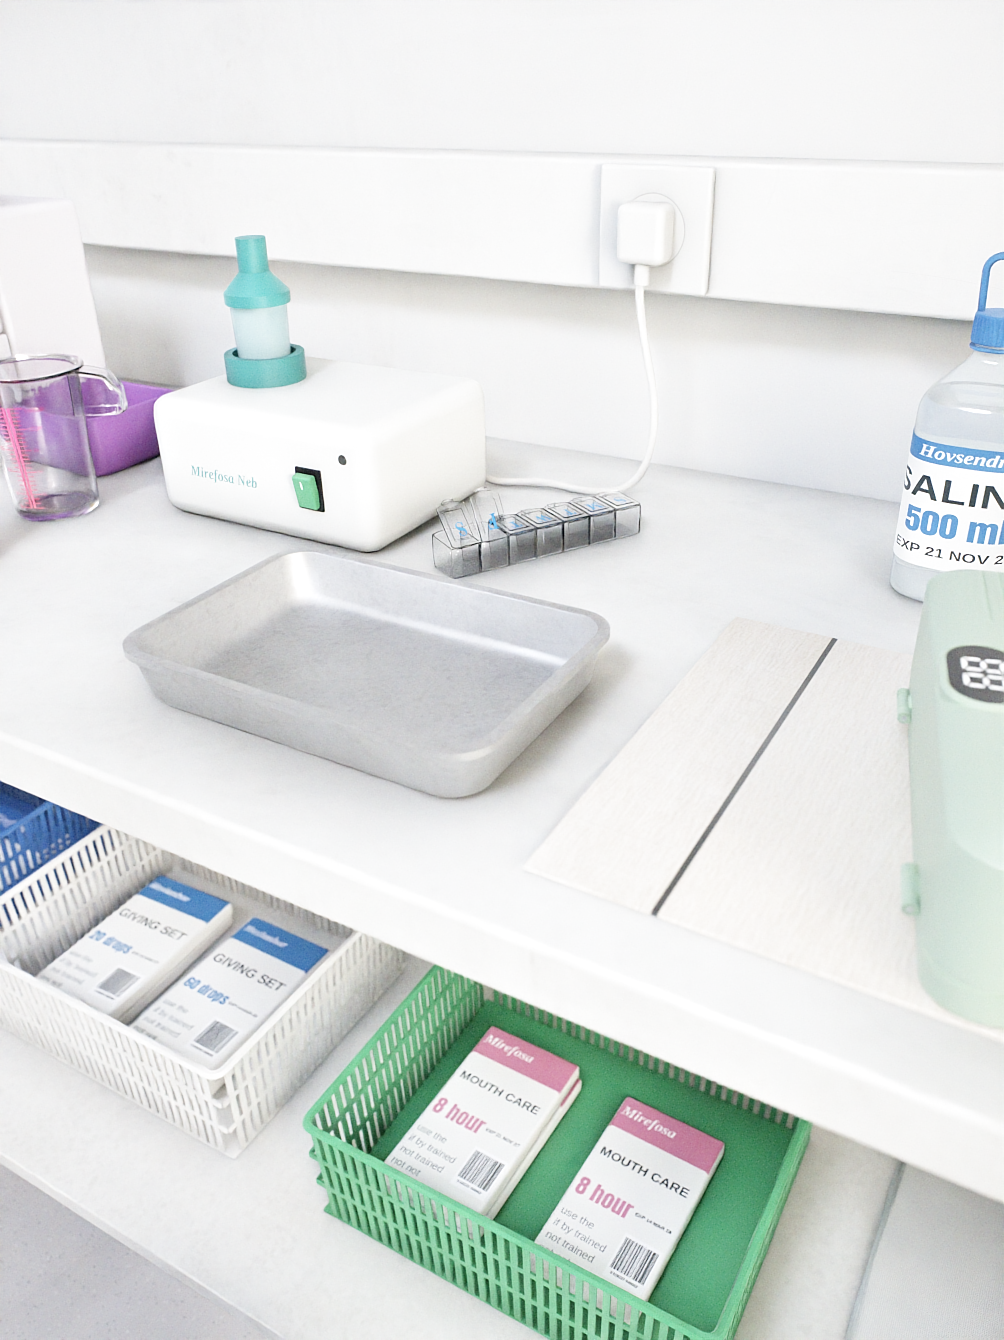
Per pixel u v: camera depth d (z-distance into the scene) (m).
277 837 0.487
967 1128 0.357
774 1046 0.385
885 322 0.780
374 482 0.729
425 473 0.777
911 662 0.609
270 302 0.784
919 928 0.406
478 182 0.836
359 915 0.475
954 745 0.407
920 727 0.482
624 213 0.756
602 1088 1.056
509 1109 0.998
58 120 1.086
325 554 0.674
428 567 0.739
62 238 0.938
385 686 0.596
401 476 0.752
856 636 0.642
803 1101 0.389
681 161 0.756
